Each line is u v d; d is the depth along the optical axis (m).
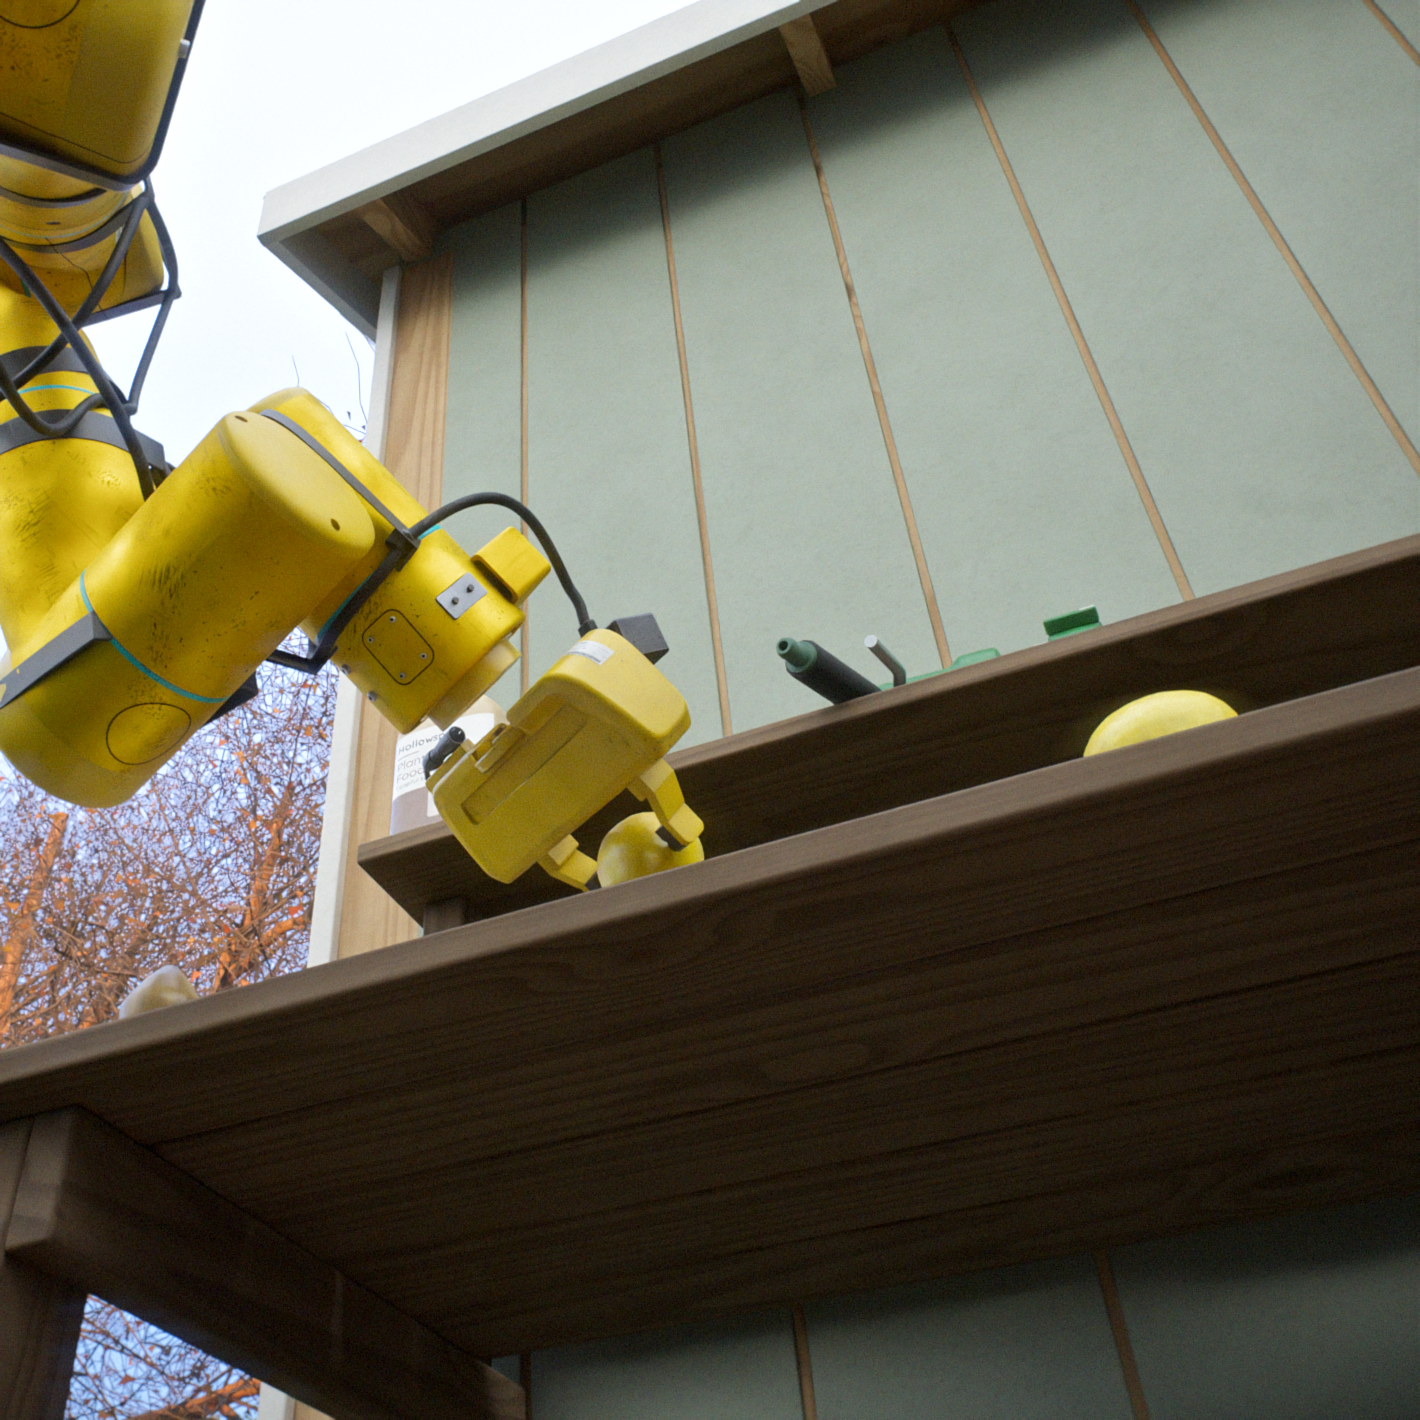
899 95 1.877
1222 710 0.613
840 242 1.743
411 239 2.076
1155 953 0.640
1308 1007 0.677
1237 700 1.094
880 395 1.549
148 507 0.759
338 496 0.775
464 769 0.880
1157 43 1.731
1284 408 1.314
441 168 1.931
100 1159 0.715
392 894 1.248
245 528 0.730
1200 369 1.383
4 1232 0.683
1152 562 1.269
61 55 0.627
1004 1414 0.916
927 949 0.633
